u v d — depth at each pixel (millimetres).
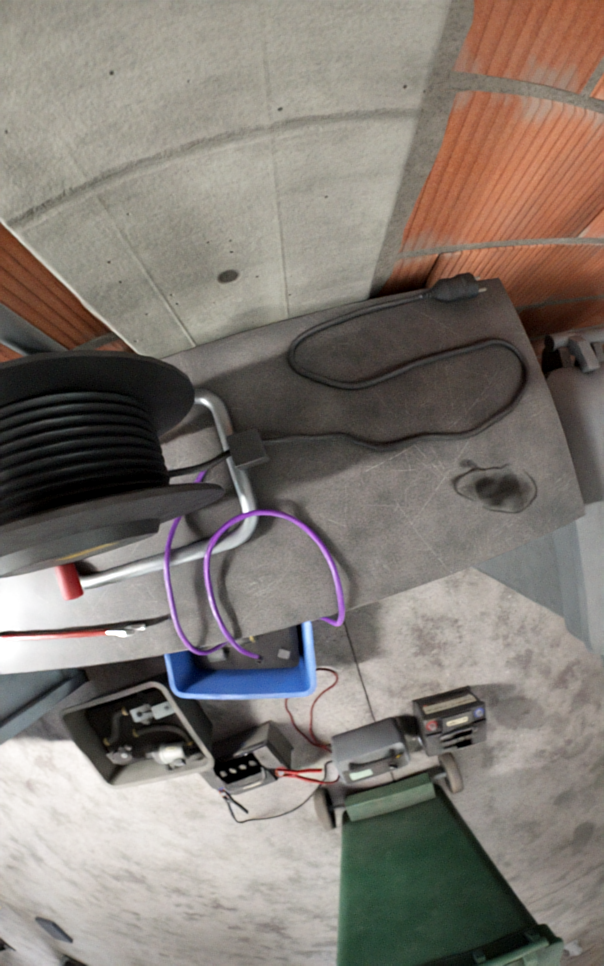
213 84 140
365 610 1352
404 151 226
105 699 1084
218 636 419
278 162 217
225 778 1101
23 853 1149
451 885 632
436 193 308
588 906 1058
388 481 438
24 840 1168
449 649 1334
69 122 128
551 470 440
